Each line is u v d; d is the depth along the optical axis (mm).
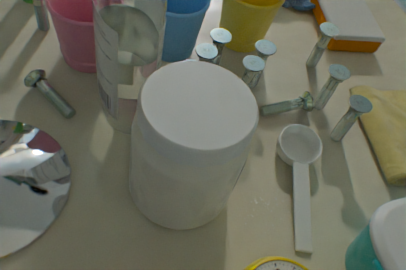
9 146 315
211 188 260
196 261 297
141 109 241
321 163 372
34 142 326
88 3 391
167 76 260
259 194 341
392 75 469
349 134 401
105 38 279
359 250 291
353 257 299
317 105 409
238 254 305
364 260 283
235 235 314
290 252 314
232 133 240
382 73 468
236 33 428
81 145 342
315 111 413
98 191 318
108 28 269
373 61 479
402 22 540
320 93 400
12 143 318
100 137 350
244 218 324
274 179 353
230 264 300
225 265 299
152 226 308
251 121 248
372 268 274
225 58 441
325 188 356
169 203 274
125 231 302
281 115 402
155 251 296
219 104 253
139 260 290
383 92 441
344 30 466
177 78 261
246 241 313
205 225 315
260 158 364
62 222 299
